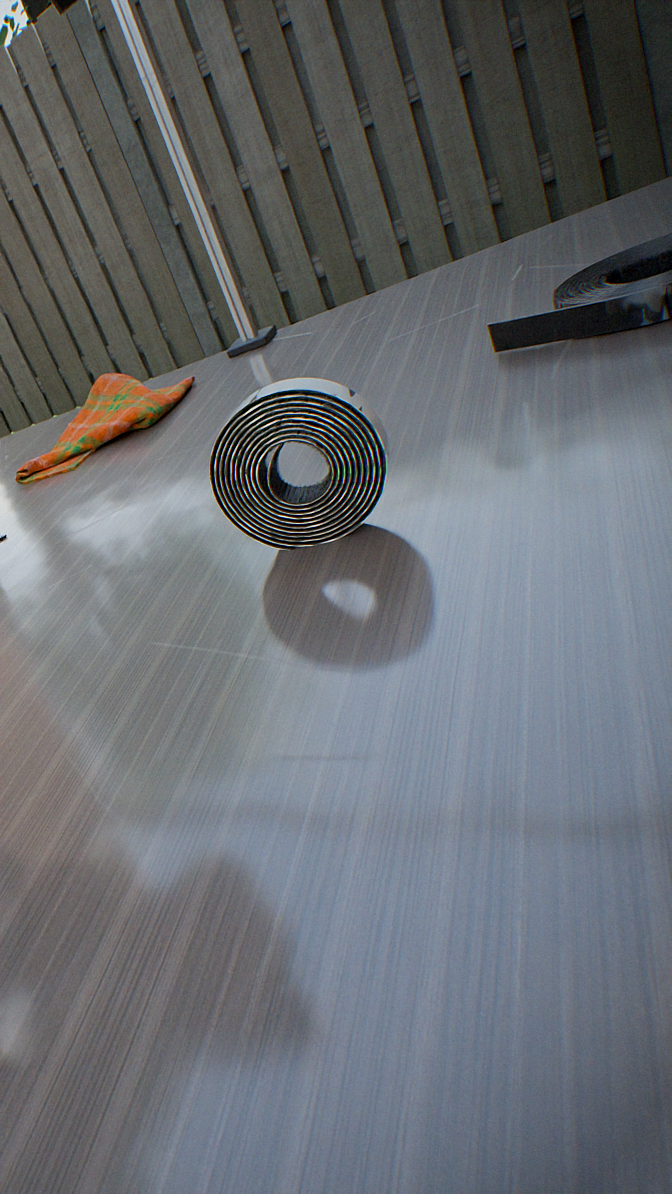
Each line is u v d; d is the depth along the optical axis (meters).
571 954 0.233
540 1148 0.197
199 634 0.503
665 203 0.812
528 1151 0.198
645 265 0.636
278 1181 0.218
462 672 0.358
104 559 0.699
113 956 0.314
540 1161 0.195
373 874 0.289
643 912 0.233
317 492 0.518
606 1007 0.217
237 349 1.156
